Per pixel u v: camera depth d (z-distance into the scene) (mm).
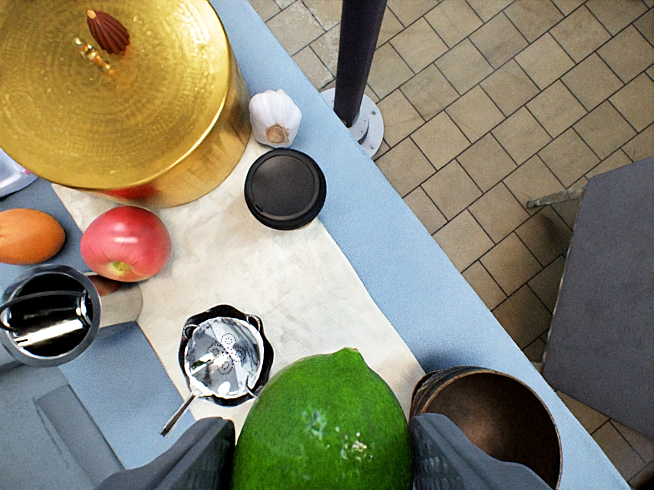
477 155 1298
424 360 320
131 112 248
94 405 310
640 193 798
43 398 462
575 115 1322
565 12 1365
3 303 250
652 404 644
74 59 252
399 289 326
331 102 1191
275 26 1337
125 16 256
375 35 733
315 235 328
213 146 267
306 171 227
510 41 1349
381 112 1308
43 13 255
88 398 310
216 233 326
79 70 251
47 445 551
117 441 307
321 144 340
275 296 321
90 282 250
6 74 250
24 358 247
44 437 555
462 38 1347
